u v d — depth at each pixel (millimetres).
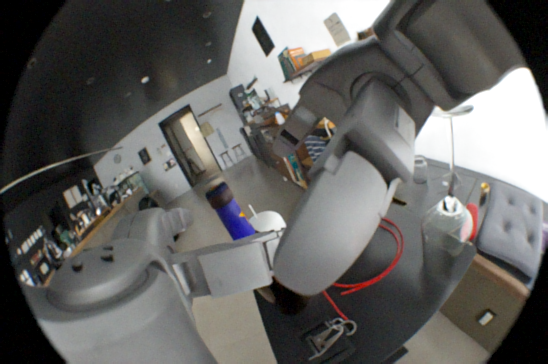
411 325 140
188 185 5089
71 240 1121
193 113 4658
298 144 191
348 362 139
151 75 2163
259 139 2939
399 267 234
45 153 1006
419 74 53
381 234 315
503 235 190
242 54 2661
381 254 277
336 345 170
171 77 2760
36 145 672
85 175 3371
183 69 2743
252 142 3718
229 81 4720
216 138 5025
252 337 819
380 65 69
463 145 534
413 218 300
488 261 215
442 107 57
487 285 191
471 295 261
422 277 192
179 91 3840
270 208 2162
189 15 1280
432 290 162
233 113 4990
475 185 450
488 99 287
